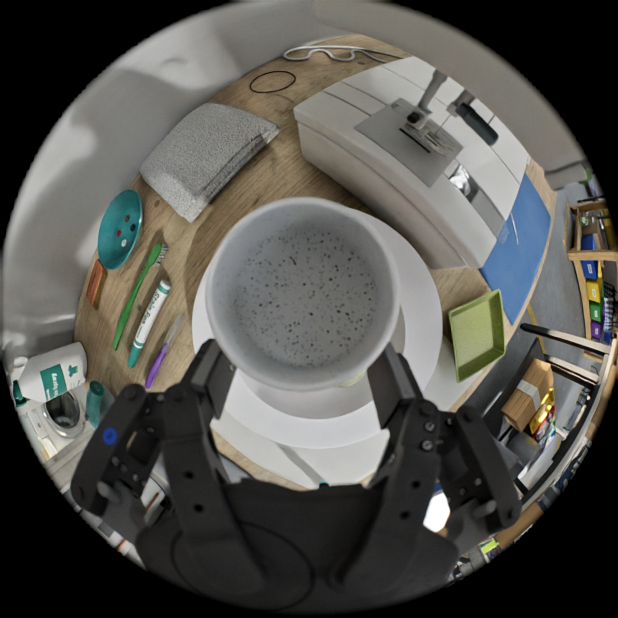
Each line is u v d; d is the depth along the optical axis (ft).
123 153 0.519
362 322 0.422
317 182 0.666
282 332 0.434
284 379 0.257
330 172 0.598
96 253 0.720
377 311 0.354
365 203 0.625
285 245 0.429
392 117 0.364
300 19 0.299
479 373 0.704
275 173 0.667
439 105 0.347
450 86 0.326
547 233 0.612
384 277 0.278
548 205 0.595
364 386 0.671
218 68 0.479
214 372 0.236
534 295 3.072
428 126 0.360
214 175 0.602
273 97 0.627
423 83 0.337
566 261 2.871
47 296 0.470
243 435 0.762
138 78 0.218
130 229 0.679
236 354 0.245
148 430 0.172
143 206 0.691
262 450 0.766
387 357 0.287
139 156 0.623
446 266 0.540
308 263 0.433
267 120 0.598
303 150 0.570
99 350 0.771
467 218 0.384
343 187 0.665
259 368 0.265
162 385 0.761
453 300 0.685
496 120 0.329
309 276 0.433
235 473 0.767
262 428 0.629
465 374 0.653
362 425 0.619
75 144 0.213
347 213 0.236
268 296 0.434
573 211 2.479
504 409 2.522
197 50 0.281
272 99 0.629
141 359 0.755
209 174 0.602
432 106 0.350
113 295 0.735
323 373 0.299
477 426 0.169
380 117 0.366
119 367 0.769
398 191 0.443
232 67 0.524
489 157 0.357
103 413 0.671
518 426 2.098
